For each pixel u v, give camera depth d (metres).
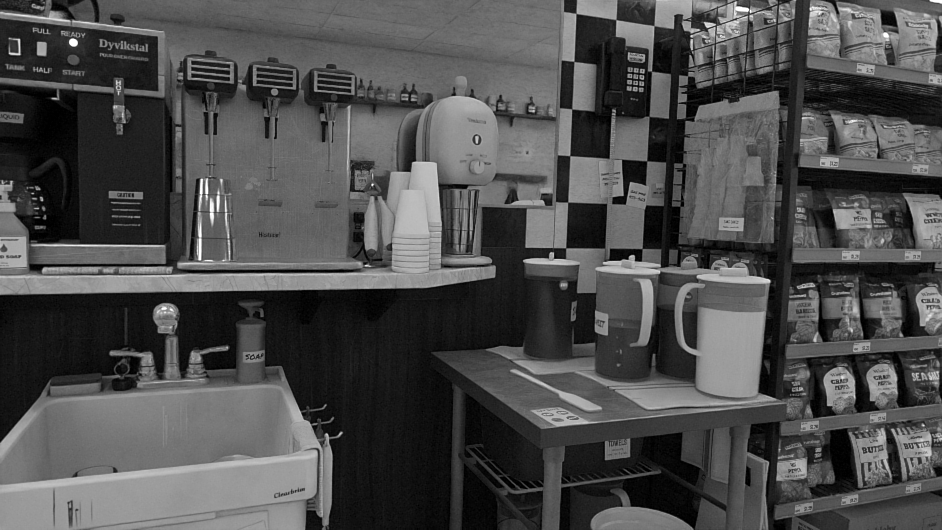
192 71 1.392
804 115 1.741
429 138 1.716
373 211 1.625
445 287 1.920
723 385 1.433
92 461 1.437
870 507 1.942
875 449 1.916
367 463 1.898
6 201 1.252
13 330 1.552
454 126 1.660
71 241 1.436
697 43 2.040
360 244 1.823
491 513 2.060
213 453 1.527
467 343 1.980
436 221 1.625
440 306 1.938
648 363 1.570
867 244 1.780
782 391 1.707
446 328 1.951
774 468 1.719
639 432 1.311
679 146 2.198
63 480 1.008
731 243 1.904
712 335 1.440
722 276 1.462
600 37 2.054
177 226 1.655
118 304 1.612
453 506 1.819
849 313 1.823
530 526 1.403
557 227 2.056
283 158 1.575
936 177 2.029
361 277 1.484
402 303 1.895
